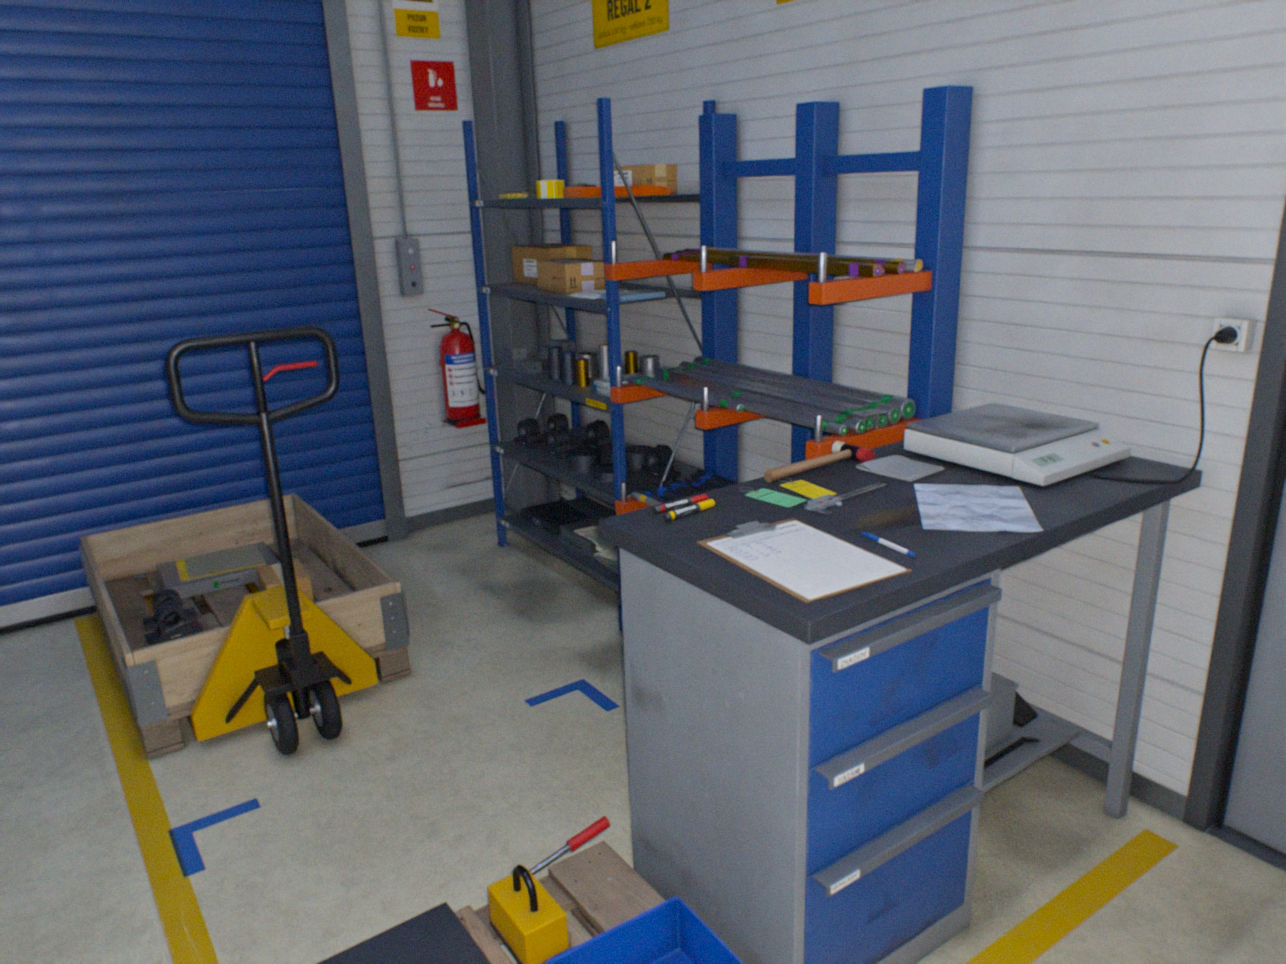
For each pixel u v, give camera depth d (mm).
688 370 3170
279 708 2655
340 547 3515
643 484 3502
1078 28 2166
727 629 1659
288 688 2653
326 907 2152
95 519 3656
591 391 3473
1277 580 2101
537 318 4495
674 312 3636
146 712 2699
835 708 1595
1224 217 1992
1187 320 2095
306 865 2288
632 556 1875
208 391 3786
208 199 3627
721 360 3318
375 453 4245
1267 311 1956
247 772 2664
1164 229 2098
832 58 2762
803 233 2838
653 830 2031
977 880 2166
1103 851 2245
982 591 1735
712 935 1694
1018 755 2284
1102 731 2474
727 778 1753
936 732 1728
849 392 2727
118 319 3546
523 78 4163
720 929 1883
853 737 1642
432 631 3474
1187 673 2255
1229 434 2071
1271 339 1960
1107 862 2208
